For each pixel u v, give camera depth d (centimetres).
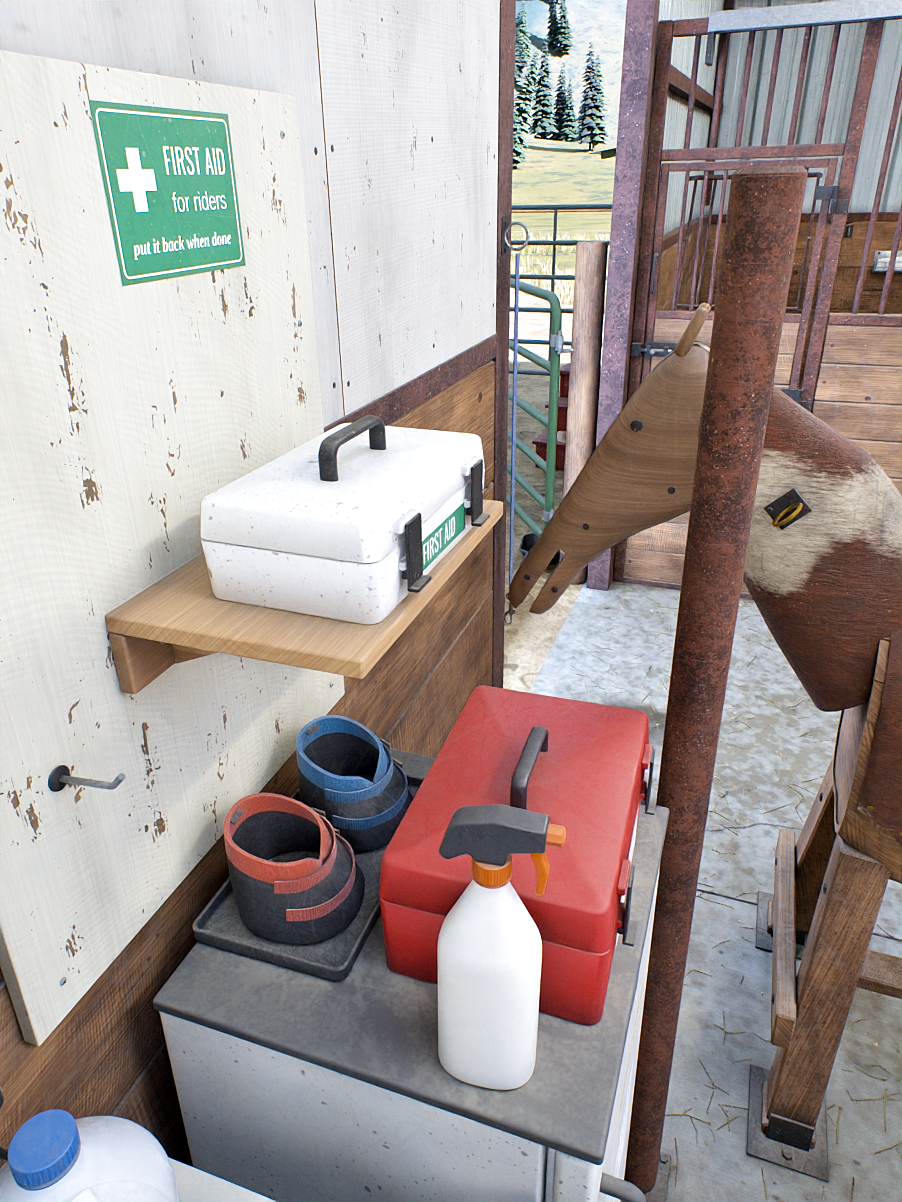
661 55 320.5
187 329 85.4
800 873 204.3
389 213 129.0
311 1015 88.7
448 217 151.4
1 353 65.4
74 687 77.5
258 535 76.6
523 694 113.8
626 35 311.9
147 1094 101.7
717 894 235.7
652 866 106.8
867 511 144.5
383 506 75.7
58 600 74.2
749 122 595.6
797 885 207.4
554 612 387.3
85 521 75.9
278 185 97.0
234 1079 92.1
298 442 108.9
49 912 78.8
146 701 87.4
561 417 582.7
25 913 76.0
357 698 143.4
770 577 154.5
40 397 69.4
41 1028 80.1
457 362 165.1
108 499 78.2
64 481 73.0
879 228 587.9
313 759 115.1
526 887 83.2
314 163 107.3
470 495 94.1
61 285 69.9
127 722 85.1
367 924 96.4
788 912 190.7
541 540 170.1
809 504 146.6
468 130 154.7
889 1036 197.7
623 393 365.3
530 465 582.9
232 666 101.7
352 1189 93.0
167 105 78.7
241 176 90.4
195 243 84.7
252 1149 96.8
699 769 123.0
